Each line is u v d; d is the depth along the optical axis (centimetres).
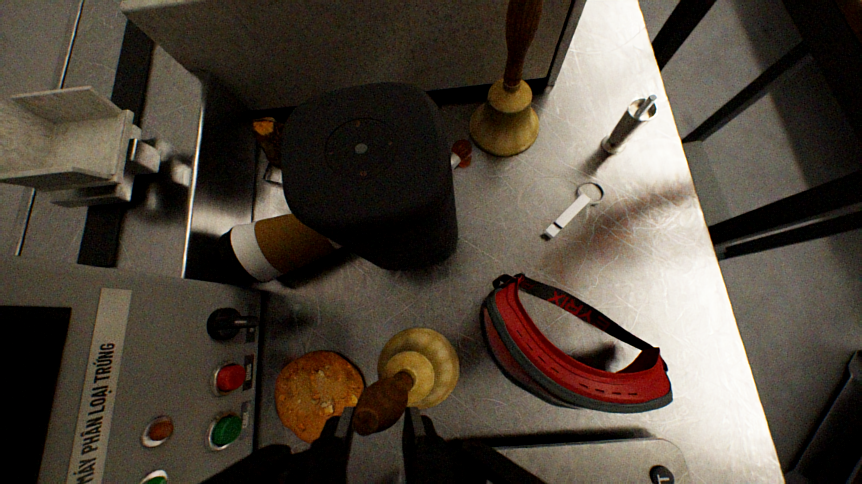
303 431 27.2
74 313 16.0
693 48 127.2
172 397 20.7
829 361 97.2
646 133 32.8
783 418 94.4
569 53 35.8
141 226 25.7
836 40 33.8
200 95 28.5
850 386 92.7
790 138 115.3
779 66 70.7
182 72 29.3
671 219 30.5
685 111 120.7
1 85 33.1
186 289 22.5
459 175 33.1
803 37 36.6
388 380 16.7
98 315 17.0
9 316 13.6
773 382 96.8
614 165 32.2
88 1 32.4
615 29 36.2
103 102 23.0
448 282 30.4
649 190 31.3
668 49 58.4
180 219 25.6
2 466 12.9
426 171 16.7
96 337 16.8
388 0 24.3
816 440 90.0
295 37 26.7
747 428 25.9
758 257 106.0
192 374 22.3
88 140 23.8
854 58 32.6
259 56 28.3
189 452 21.5
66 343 15.5
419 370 23.2
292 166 17.3
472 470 11.5
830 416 91.2
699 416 26.3
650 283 29.2
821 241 105.9
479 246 31.1
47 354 14.6
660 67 62.9
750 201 110.7
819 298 101.7
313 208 16.6
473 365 28.5
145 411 18.9
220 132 30.0
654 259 29.7
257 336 29.6
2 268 13.6
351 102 18.1
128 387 18.1
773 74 72.2
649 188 31.4
